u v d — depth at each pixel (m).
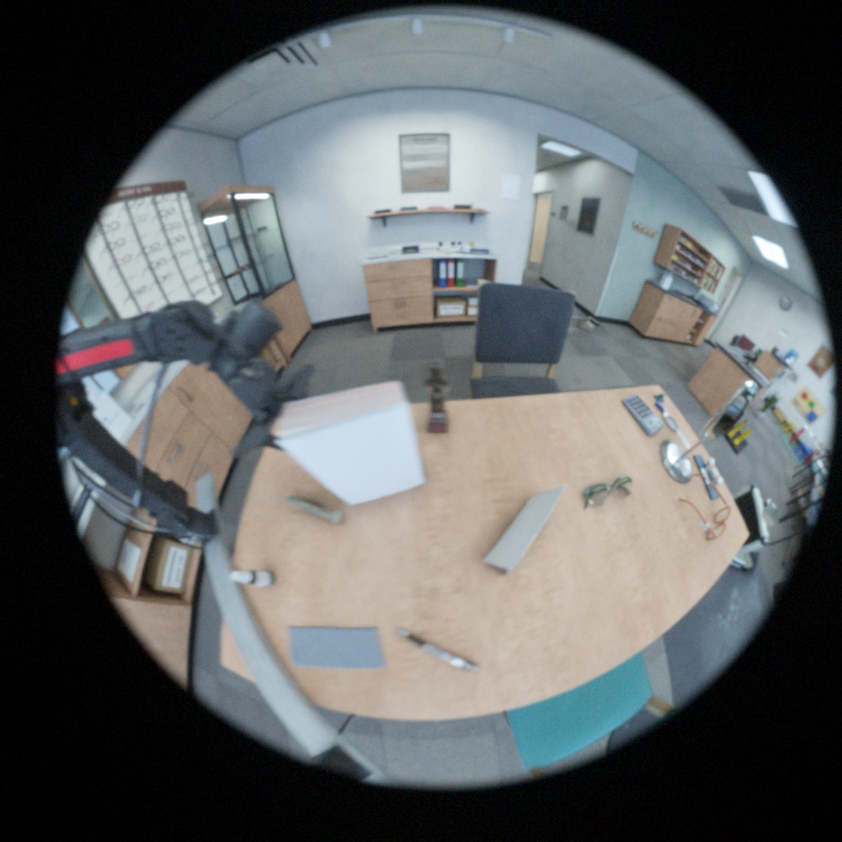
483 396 0.903
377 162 1.174
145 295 0.412
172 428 0.565
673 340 2.439
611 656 0.122
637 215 1.423
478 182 1.412
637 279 2.102
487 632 0.195
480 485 0.379
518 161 1.219
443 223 1.733
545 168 2.473
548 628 0.187
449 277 1.904
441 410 0.427
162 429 0.499
